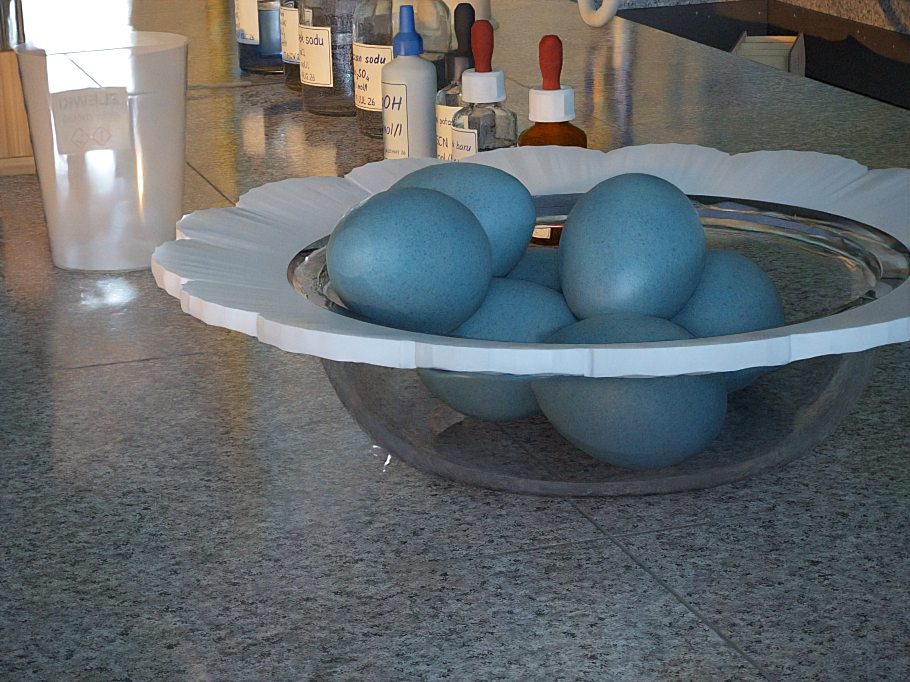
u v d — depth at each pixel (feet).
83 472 3.028
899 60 7.176
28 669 2.418
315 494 2.917
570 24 6.858
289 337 2.625
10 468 3.053
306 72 5.493
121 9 7.511
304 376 3.421
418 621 2.509
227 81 6.048
